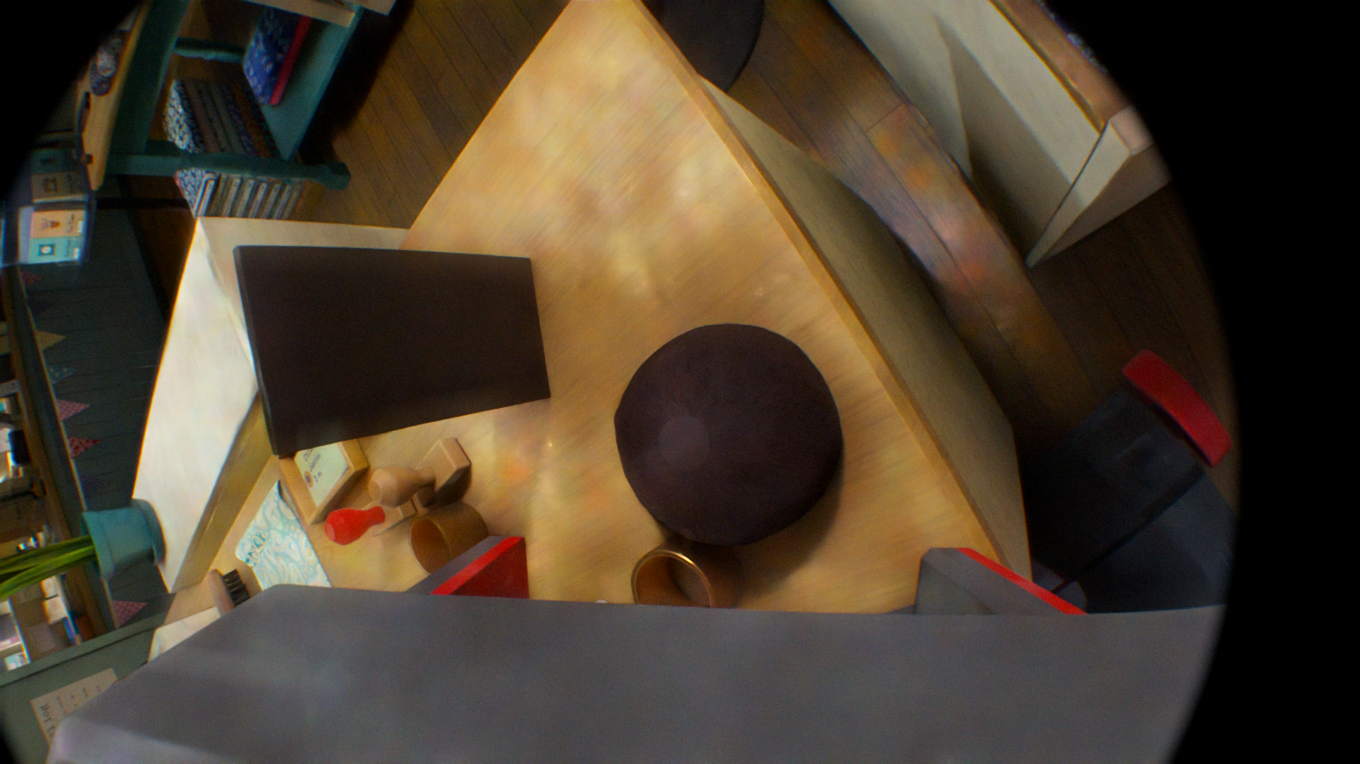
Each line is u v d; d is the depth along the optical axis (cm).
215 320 60.9
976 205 87.0
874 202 96.3
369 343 26.2
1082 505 73.0
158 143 134.6
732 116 41.0
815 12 92.9
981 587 7.8
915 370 42.7
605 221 31.0
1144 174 29.0
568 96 30.4
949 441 39.2
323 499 56.7
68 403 248.8
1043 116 26.9
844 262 43.0
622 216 30.3
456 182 36.9
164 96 266.6
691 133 27.0
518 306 33.9
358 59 166.8
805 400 23.6
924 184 90.8
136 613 236.2
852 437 26.0
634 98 28.2
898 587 26.3
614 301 31.9
